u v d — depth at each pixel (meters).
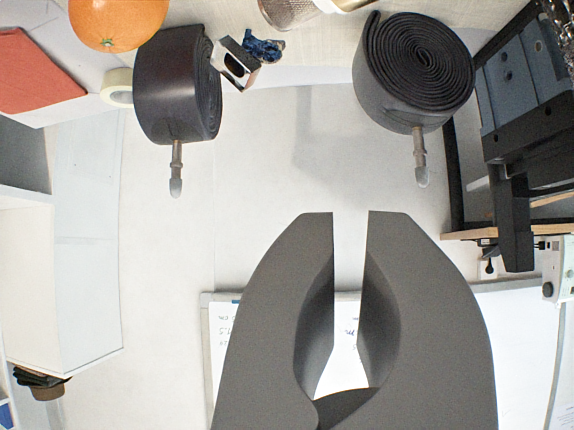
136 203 1.551
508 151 0.226
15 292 1.105
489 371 0.064
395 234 0.109
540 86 0.179
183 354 1.461
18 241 1.120
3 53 0.192
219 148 1.536
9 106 0.284
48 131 1.109
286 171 1.488
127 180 1.569
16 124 1.145
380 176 1.435
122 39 0.148
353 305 1.372
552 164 0.183
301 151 1.487
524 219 0.256
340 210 1.445
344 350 1.360
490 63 0.232
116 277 1.508
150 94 0.210
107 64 0.262
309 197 1.466
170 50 0.206
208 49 0.237
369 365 0.131
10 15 0.161
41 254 1.096
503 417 1.226
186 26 0.217
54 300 1.070
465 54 0.203
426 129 0.230
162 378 1.464
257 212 1.488
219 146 1.537
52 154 1.095
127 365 1.492
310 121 1.494
